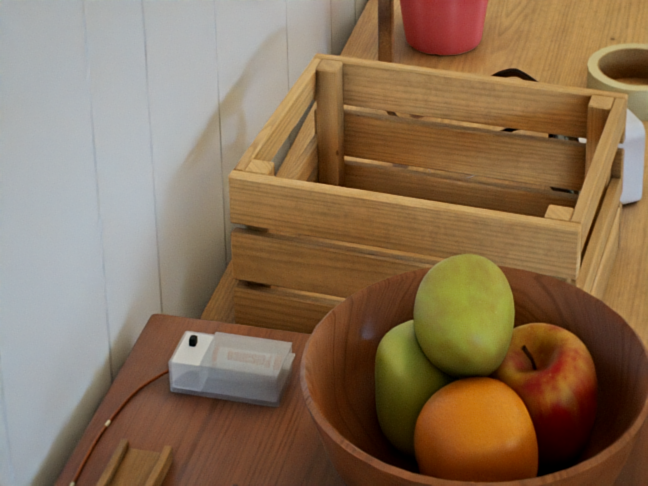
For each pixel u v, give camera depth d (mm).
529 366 998
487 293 961
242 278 1256
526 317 1069
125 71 1143
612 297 1305
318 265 1230
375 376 1019
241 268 1253
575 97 1325
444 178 1391
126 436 1066
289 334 1156
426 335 967
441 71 1359
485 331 951
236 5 1379
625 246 1366
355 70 1379
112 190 1137
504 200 1378
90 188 1098
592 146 1316
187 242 1304
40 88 1007
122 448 1040
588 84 1574
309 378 983
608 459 919
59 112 1038
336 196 1204
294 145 1522
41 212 1023
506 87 1341
